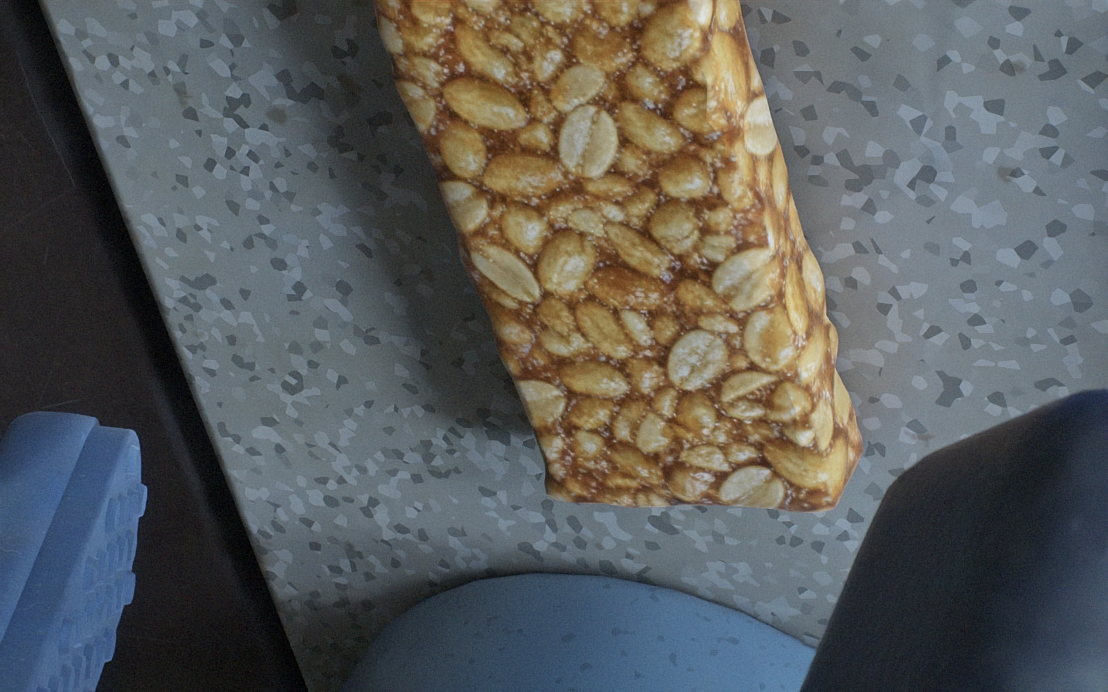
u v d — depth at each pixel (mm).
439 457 347
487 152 285
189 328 350
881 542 77
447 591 361
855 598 77
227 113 319
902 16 268
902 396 305
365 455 354
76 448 188
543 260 293
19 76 338
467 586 357
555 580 348
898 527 76
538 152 282
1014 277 286
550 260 293
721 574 340
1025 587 64
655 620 337
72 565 175
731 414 299
